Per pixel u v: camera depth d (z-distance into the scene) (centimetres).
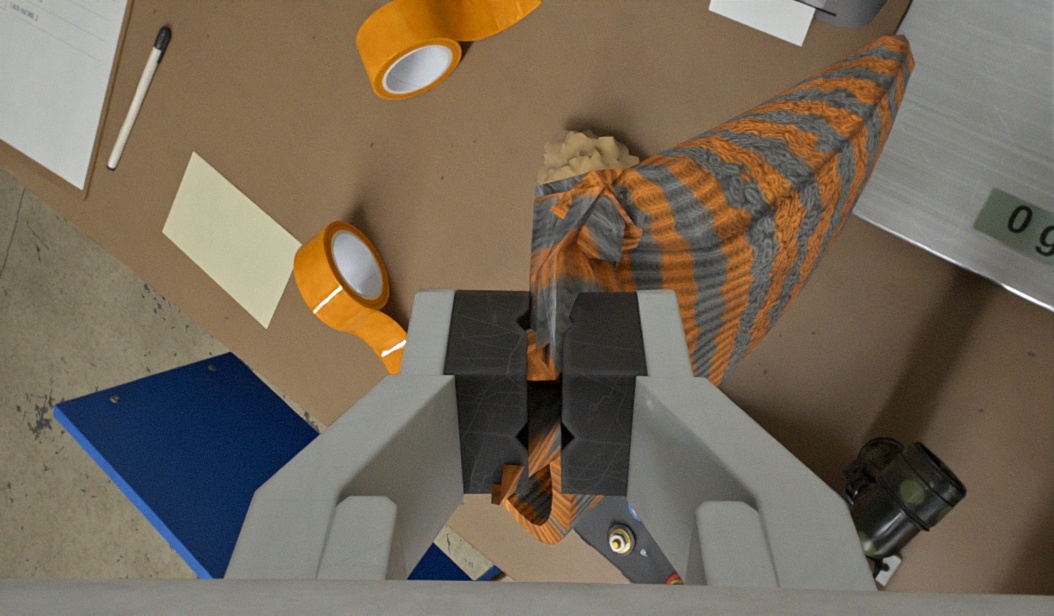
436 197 68.3
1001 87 48.6
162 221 82.5
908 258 52.9
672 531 9.0
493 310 9.8
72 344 200.4
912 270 52.8
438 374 8.9
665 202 10.8
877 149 13.0
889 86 13.0
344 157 72.4
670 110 59.4
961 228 49.7
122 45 84.1
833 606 5.7
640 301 9.8
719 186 11.1
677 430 8.3
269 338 76.7
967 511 51.8
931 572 52.8
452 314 9.7
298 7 74.3
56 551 204.5
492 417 9.3
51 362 203.9
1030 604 5.8
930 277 52.4
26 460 208.9
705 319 12.1
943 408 52.3
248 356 77.9
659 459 8.8
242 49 77.3
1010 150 48.5
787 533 7.1
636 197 10.7
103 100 85.3
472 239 66.9
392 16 61.0
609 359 9.0
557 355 9.2
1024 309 50.3
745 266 11.6
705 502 7.3
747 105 57.1
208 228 79.7
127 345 192.0
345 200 72.5
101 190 86.3
